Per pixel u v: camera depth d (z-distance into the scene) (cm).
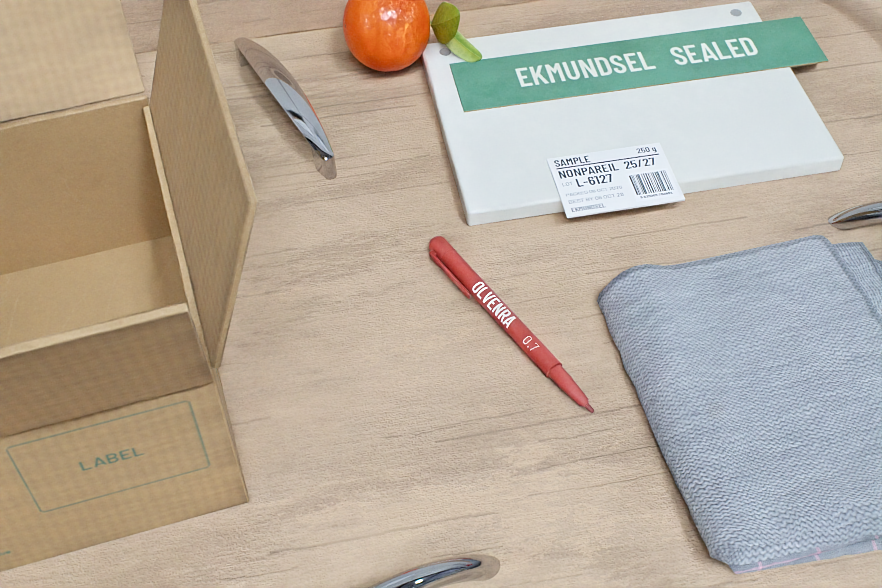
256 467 57.6
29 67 57.6
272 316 63.8
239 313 64.0
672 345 58.7
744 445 55.4
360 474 57.2
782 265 62.9
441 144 72.6
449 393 60.3
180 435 50.7
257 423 59.3
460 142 70.9
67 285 65.0
